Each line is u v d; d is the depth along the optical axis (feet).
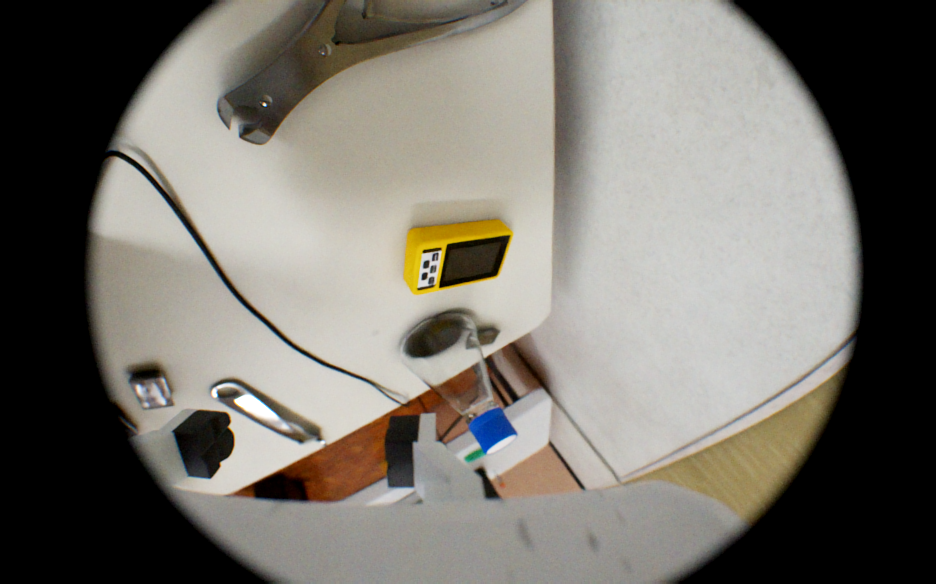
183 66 0.496
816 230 0.591
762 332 0.852
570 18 0.850
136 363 0.816
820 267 0.617
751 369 0.954
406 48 0.630
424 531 0.177
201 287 0.792
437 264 1.038
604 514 0.189
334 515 0.185
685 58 0.650
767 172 0.632
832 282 0.601
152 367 0.854
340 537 0.169
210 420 0.313
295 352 1.111
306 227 0.839
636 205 1.061
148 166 0.568
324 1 0.506
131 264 0.661
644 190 0.993
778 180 0.619
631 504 0.196
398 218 0.961
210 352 0.932
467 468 0.267
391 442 0.303
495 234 1.077
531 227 1.288
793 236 0.647
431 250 0.986
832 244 0.568
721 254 0.858
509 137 0.961
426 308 1.303
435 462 0.274
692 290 1.033
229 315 0.887
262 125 0.586
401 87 0.727
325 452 6.814
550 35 0.803
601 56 0.844
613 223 1.219
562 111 1.120
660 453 1.956
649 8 0.644
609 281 1.464
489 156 0.972
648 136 0.867
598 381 2.289
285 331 1.029
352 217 0.886
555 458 6.594
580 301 1.847
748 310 0.864
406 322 1.300
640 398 1.816
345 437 6.774
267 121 0.587
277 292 0.921
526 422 3.342
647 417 1.861
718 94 0.635
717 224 0.821
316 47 0.548
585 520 0.186
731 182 0.723
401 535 0.174
